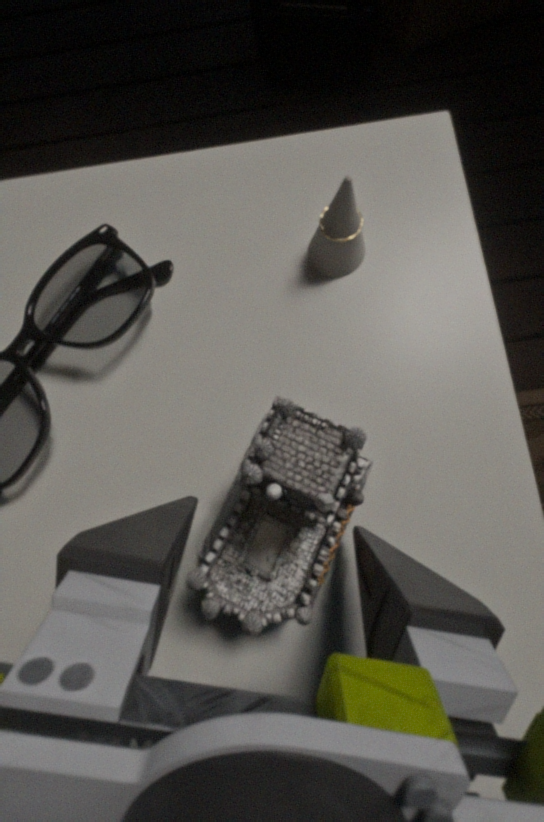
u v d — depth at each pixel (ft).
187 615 0.582
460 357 0.623
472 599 0.385
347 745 0.226
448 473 0.595
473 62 3.527
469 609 0.363
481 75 3.503
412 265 0.653
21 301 0.681
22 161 3.615
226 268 0.670
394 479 0.598
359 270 0.657
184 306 0.663
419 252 0.656
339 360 0.633
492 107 3.444
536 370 3.042
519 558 0.570
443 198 0.670
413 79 3.534
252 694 0.290
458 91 3.489
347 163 0.691
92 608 0.306
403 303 0.643
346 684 0.263
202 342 0.651
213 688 0.289
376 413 0.616
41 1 3.911
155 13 3.813
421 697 0.266
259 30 2.932
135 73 3.707
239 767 0.214
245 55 3.673
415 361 0.626
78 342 0.584
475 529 0.580
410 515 0.588
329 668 0.278
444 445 0.602
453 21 3.451
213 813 0.198
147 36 3.793
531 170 3.322
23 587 0.601
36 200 0.713
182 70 3.684
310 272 0.661
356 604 0.572
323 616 0.571
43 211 0.708
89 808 0.236
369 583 0.451
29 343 0.601
